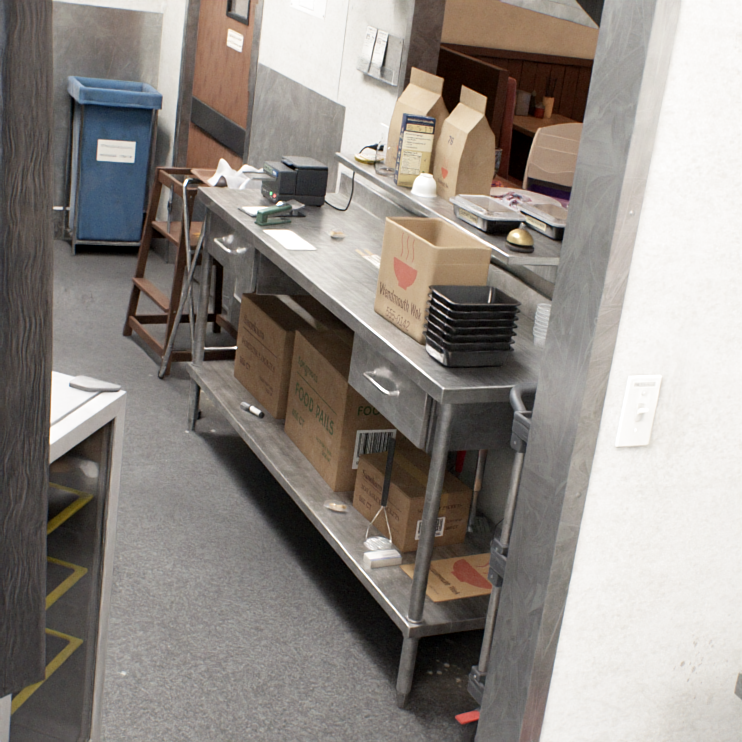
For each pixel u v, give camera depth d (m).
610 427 2.146
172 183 5.534
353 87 5.016
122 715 3.331
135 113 6.802
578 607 2.246
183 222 5.412
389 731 3.451
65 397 2.823
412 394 3.423
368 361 3.645
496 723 2.342
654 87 1.961
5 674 1.679
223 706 3.435
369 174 4.371
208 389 4.794
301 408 4.380
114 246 7.185
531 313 3.911
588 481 2.158
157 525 4.297
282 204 4.498
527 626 2.247
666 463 2.232
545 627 2.220
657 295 2.101
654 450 2.209
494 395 3.320
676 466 2.245
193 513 4.417
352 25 5.013
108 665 3.523
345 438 4.096
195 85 6.725
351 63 5.028
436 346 3.387
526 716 2.268
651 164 2.010
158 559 4.092
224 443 4.989
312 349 4.289
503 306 3.382
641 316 2.100
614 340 2.085
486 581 3.752
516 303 3.420
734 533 2.368
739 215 2.127
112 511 2.967
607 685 2.343
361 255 4.278
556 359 2.155
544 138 7.494
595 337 2.065
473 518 4.066
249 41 6.057
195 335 4.944
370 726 3.458
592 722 2.357
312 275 3.972
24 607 1.673
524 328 3.818
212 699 3.456
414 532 3.838
